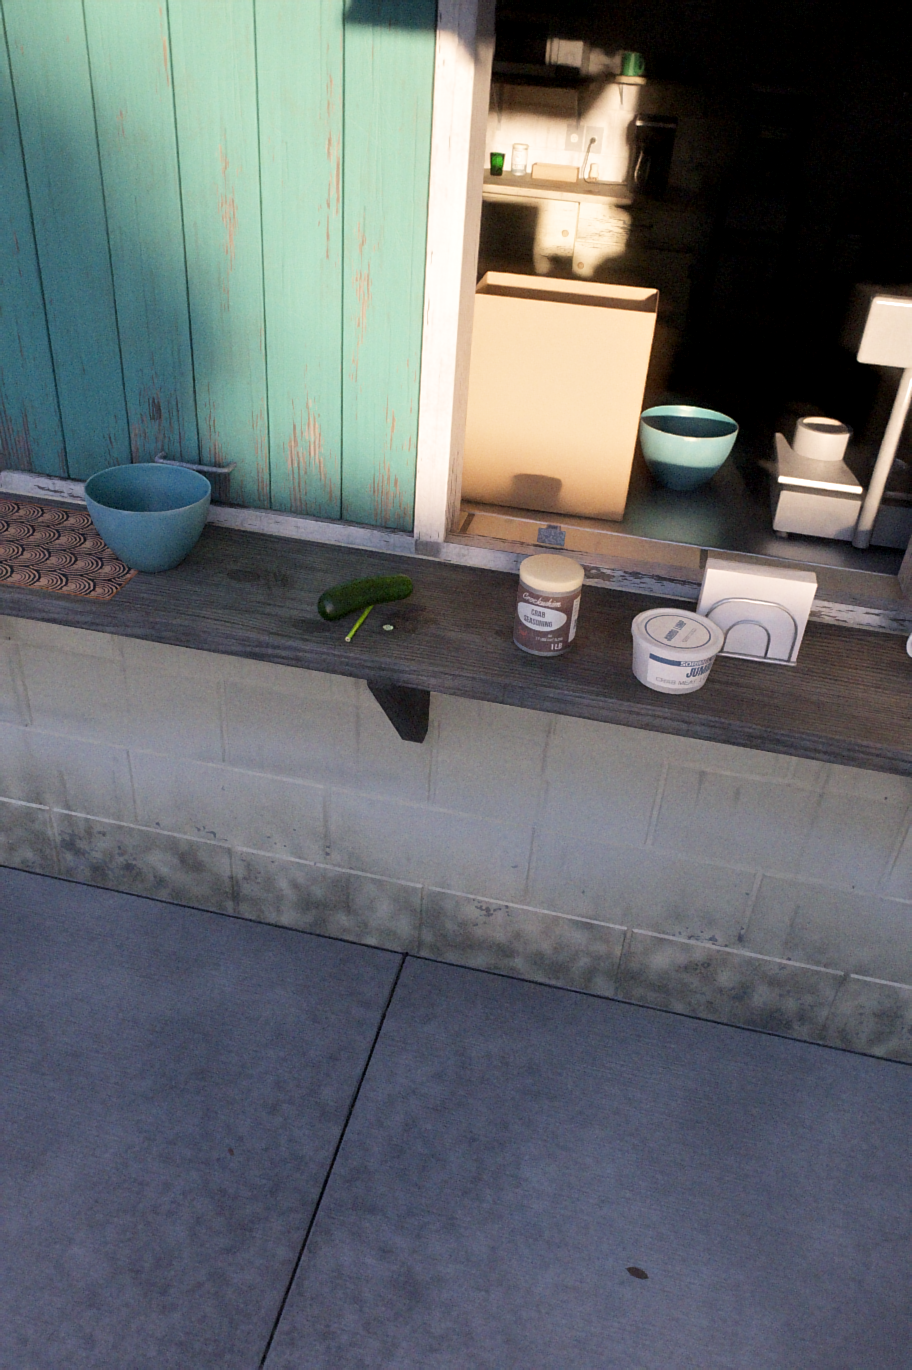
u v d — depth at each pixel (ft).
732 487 6.689
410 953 7.266
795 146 16.333
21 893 7.491
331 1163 5.970
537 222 17.060
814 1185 6.004
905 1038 6.648
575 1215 5.768
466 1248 5.579
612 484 6.021
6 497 5.895
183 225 5.016
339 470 5.485
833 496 5.934
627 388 5.717
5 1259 5.384
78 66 4.730
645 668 4.620
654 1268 5.553
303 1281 5.386
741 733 4.518
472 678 4.676
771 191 16.638
